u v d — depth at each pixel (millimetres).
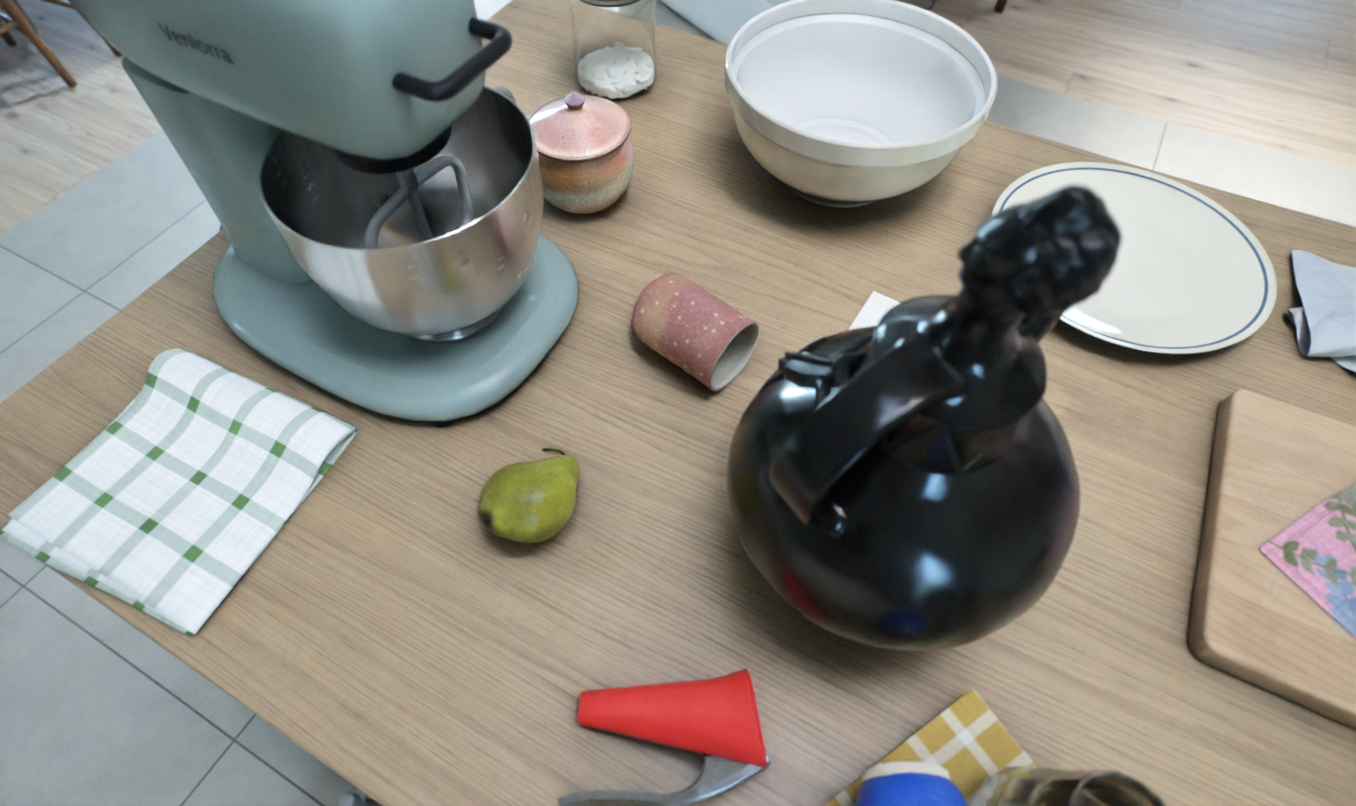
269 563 566
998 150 832
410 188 559
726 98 891
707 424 632
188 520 580
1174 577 551
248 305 666
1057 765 481
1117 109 2356
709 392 650
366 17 392
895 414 338
